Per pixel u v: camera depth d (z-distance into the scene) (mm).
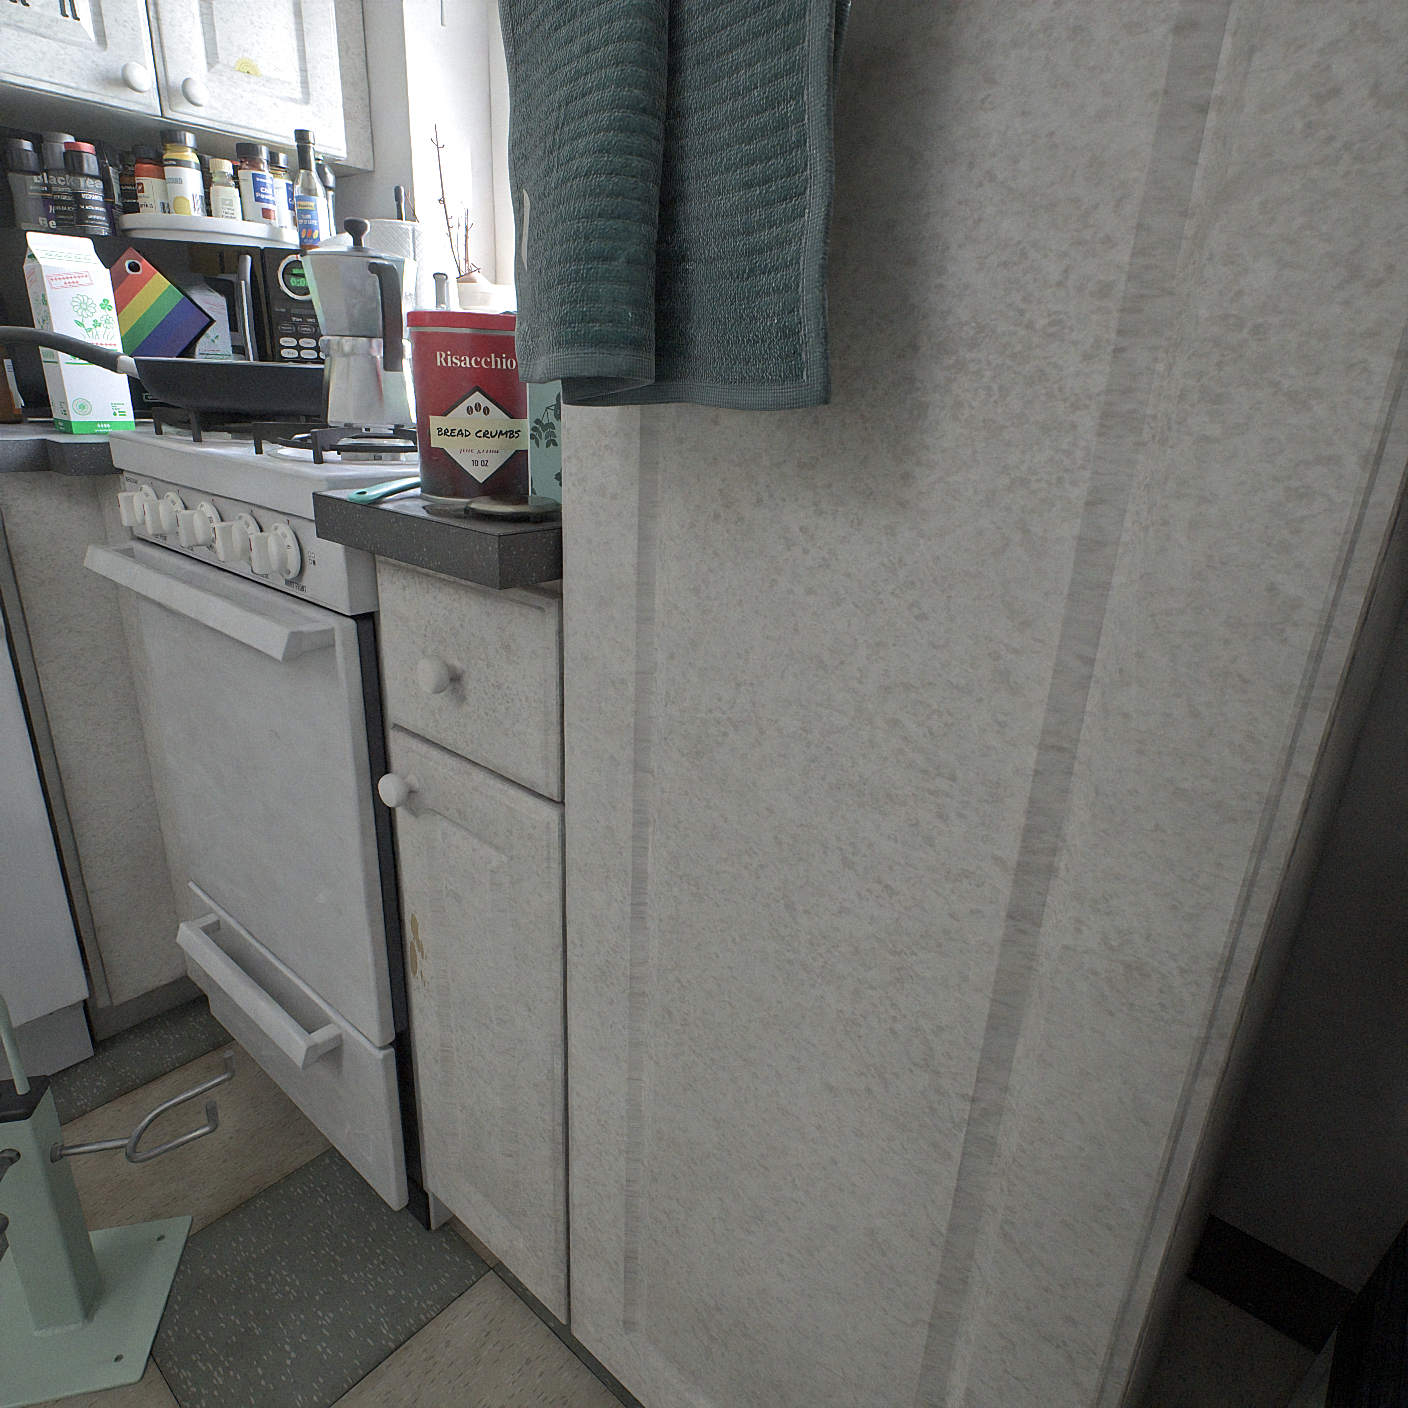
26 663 1131
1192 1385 973
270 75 1411
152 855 1301
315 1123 1134
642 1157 740
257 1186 1154
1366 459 319
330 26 1459
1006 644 423
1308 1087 957
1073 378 376
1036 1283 500
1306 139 309
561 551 630
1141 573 377
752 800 554
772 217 367
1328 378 321
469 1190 970
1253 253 326
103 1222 1097
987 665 432
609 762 635
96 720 1199
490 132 1650
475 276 1570
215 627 836
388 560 771
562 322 401
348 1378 941
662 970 652
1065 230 365
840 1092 564
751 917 579
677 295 423
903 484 438
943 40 378
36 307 1084
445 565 632
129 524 1000
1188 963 403
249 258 1319
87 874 1240
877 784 490
